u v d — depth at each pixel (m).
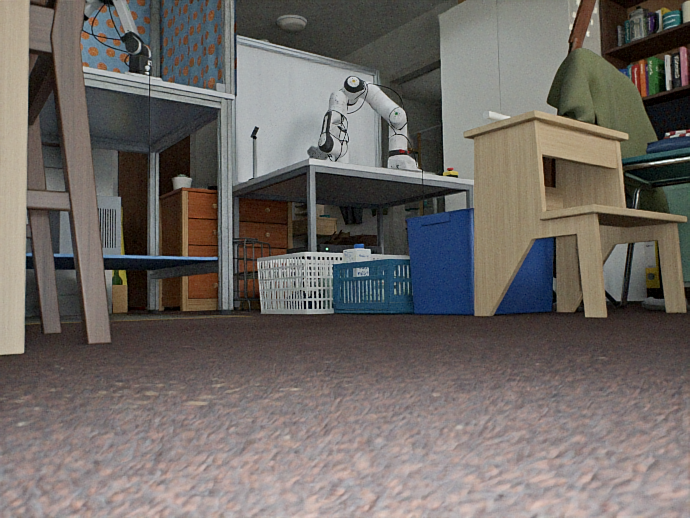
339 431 0.242
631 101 2.141
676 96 3.410
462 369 0.441
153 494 0.167
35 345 0.807
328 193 4.076
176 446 0.222
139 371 0.471
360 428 0.247
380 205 4.575
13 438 0.241
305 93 4.336
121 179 5.474
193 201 4.128
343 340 0.782
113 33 3.320
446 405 0.295
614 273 3.081
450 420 0.259
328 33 5.682
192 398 0.333
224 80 2.612
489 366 0.457
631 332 0.826
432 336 0.827
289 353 0.605
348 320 1.532
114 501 0.161
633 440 0.217
